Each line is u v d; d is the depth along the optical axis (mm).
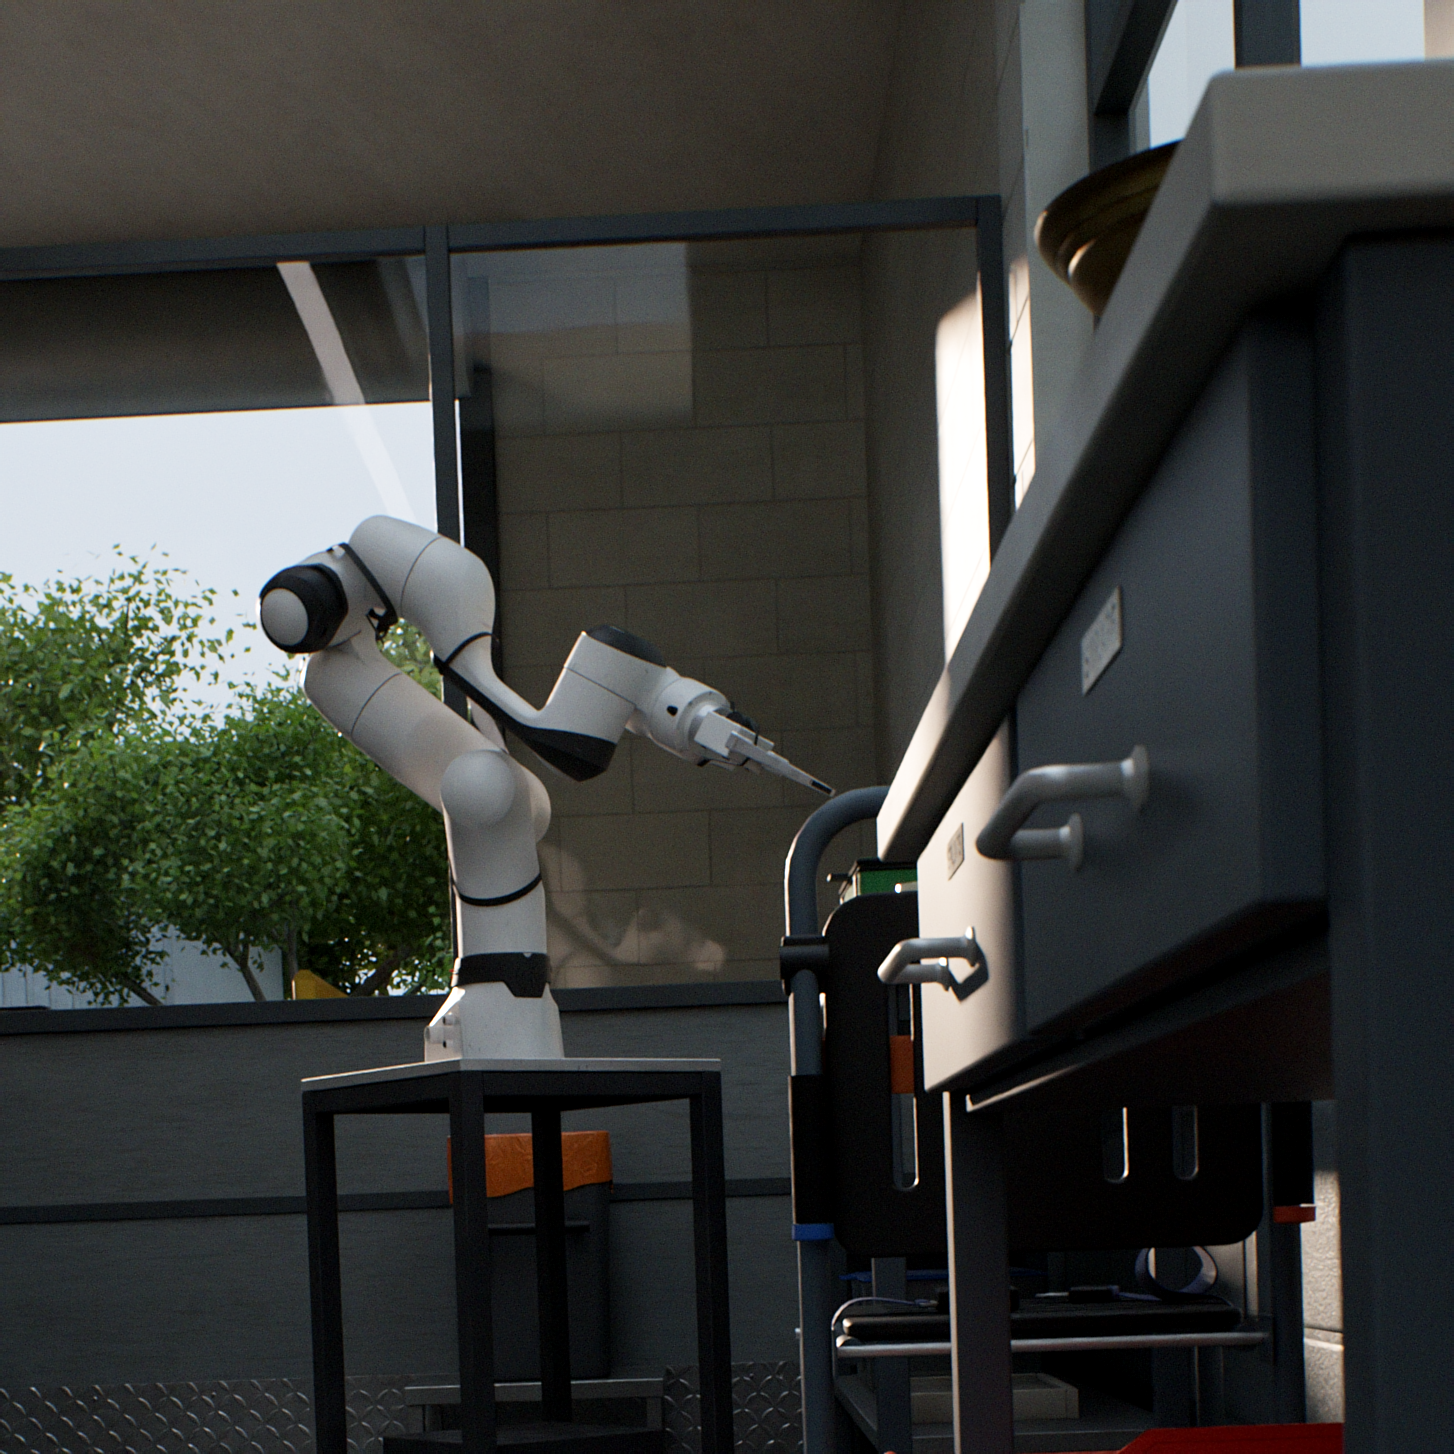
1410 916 618
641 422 7708
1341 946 640
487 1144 4190
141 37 6097
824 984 2025
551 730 3070
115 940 28745
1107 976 907
